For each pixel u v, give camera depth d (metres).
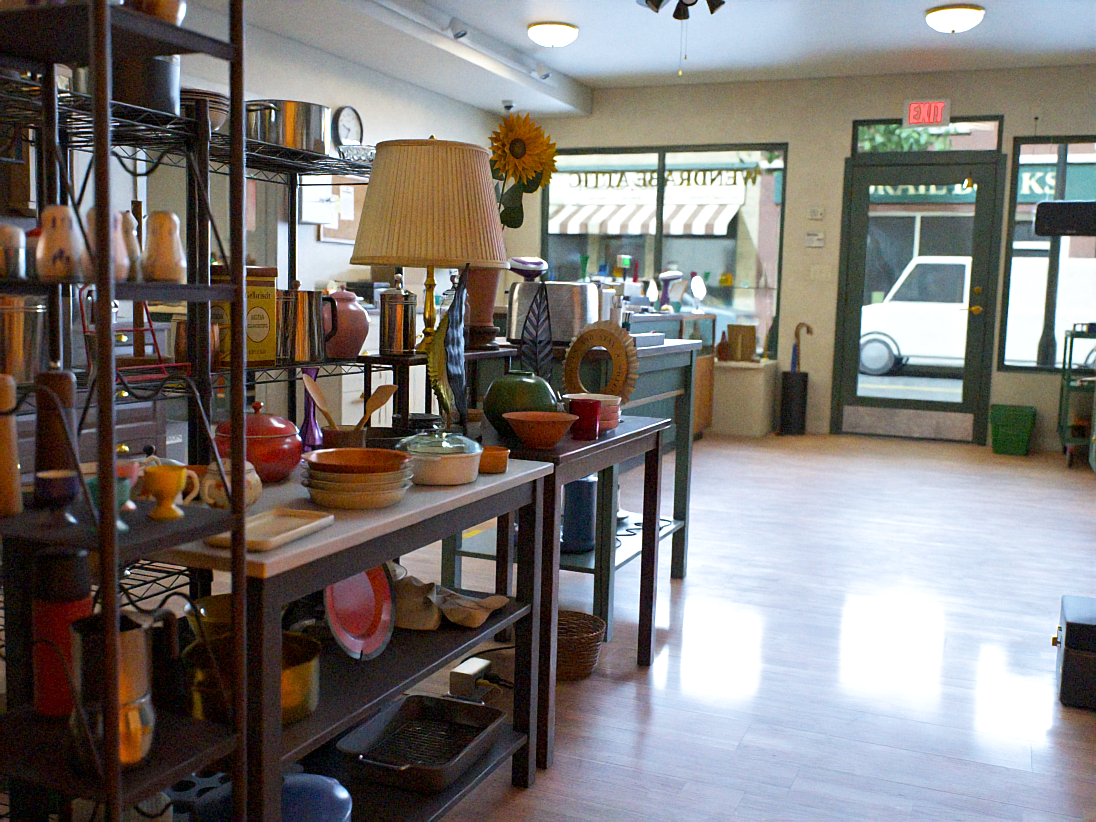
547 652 2.343
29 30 1.206
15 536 1.189
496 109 8.776
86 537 1.187
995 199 7.806
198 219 2.018
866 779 2.369
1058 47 7.049
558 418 2.442
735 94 8.481
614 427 2.640
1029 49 7.127
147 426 4.937
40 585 1.345
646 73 8.257
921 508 5.501
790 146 8.351
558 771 2.365
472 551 3.414
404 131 7.716
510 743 2.216
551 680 2.358
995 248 7.834
